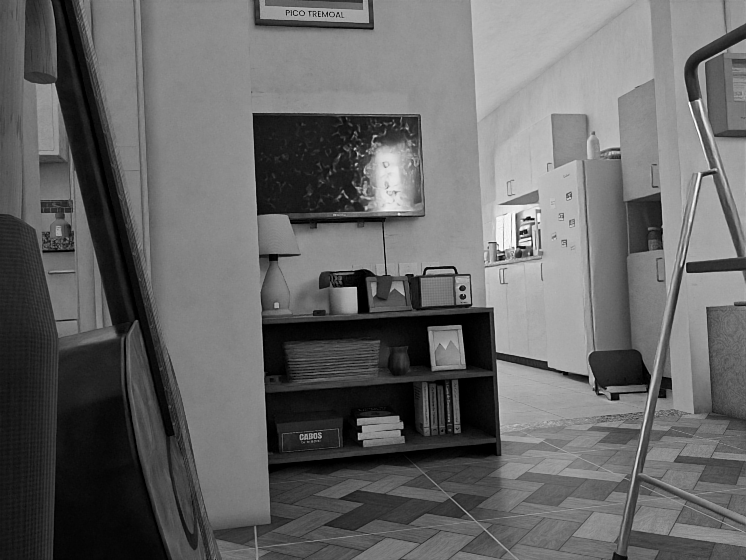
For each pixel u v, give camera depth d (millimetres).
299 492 2131
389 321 2803
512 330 5531
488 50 5326
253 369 1843
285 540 1707
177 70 1827
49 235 2526
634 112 3974
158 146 1810
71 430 423
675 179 3150
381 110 2834
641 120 3909
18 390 313
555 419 3124
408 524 1783
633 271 4054
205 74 1842
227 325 1833
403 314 2418
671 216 3191
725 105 3041
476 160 2914
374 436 2439
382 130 2730
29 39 437
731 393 2979
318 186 2671
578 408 3381
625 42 4689
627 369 3871
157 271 1800
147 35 1814
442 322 2850
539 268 4984
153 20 1818
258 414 1842
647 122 3853
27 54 436
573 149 5212
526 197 5901
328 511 1925
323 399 2737
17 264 330
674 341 3209
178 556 464
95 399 431
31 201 750
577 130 5224
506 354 5822
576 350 4306
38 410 321
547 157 5274
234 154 1851
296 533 1755
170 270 1807
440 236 2870
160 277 1801
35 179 768
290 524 1828
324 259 2765
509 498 1965
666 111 3194
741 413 2924
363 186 2709
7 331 315
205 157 1835
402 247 2834
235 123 1854
